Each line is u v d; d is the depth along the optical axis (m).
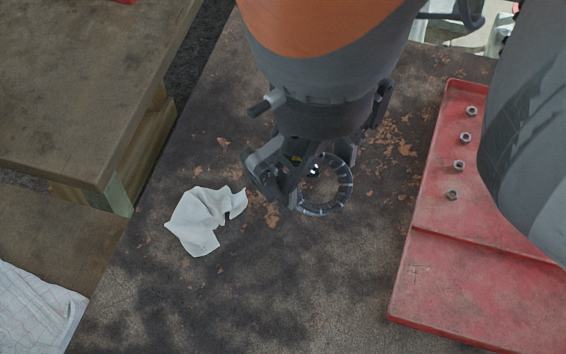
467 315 0.762
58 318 0.794
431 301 0.771
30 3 1.022
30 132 0.903
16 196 0.911
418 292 0.777
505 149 0.261
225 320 0.767
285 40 0.369
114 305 0.778
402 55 0.956
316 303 0.775
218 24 2.131
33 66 0.960
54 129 0.904
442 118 0.898
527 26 0.264
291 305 0.774
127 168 1.853
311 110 0.453
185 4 1.014
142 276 0.796
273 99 0.452
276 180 0.551
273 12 0.346
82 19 1.003
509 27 1.557
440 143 0.878
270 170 0.505
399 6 0.344
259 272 0.795
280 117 0.485
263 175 0.501
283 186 0.556
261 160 0.502
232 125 0.901
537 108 0.244
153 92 0.960
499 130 0.262
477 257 0.797
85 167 0.873
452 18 0.429
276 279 0.790
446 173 0.855
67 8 1.015
